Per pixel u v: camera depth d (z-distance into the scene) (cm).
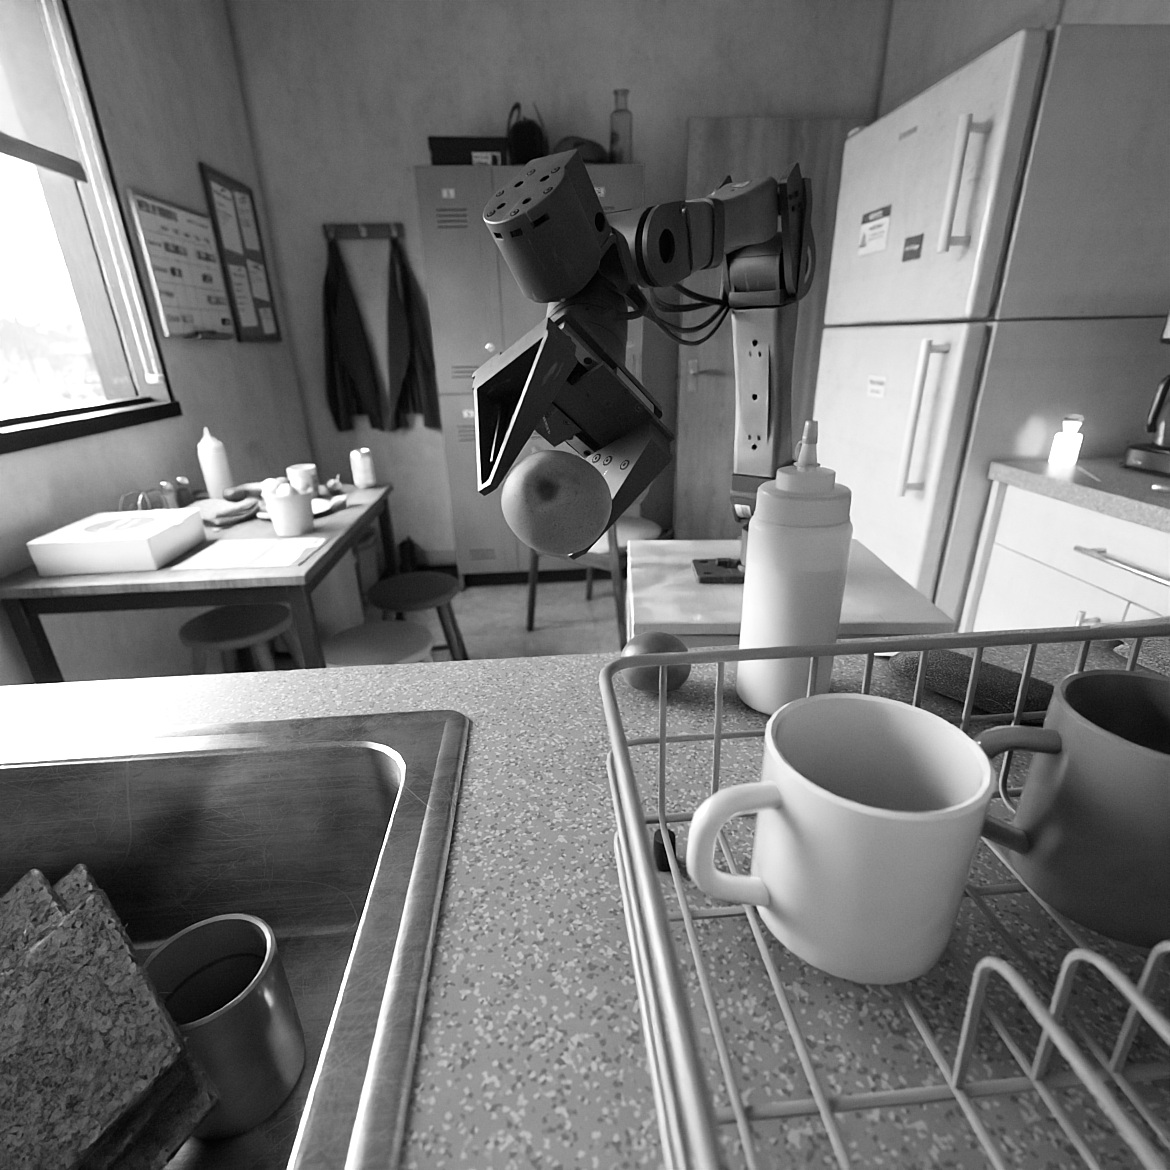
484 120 278.8
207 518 167.5
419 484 338.6
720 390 311.4
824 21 274.5
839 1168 22.5
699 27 271.9
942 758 28.2
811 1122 23.9
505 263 265.8
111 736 48.1
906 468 144.9
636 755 45.1
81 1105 31.2
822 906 25.5
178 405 205.2
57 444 154.1
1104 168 121.1
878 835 23.1
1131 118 118.2
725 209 54.1
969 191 127.1
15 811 46.7
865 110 288.3
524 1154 23.2
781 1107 22.5
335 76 268.9
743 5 270.2
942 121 134.2
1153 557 108.4
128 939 36.5
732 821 38.7
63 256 186.9
